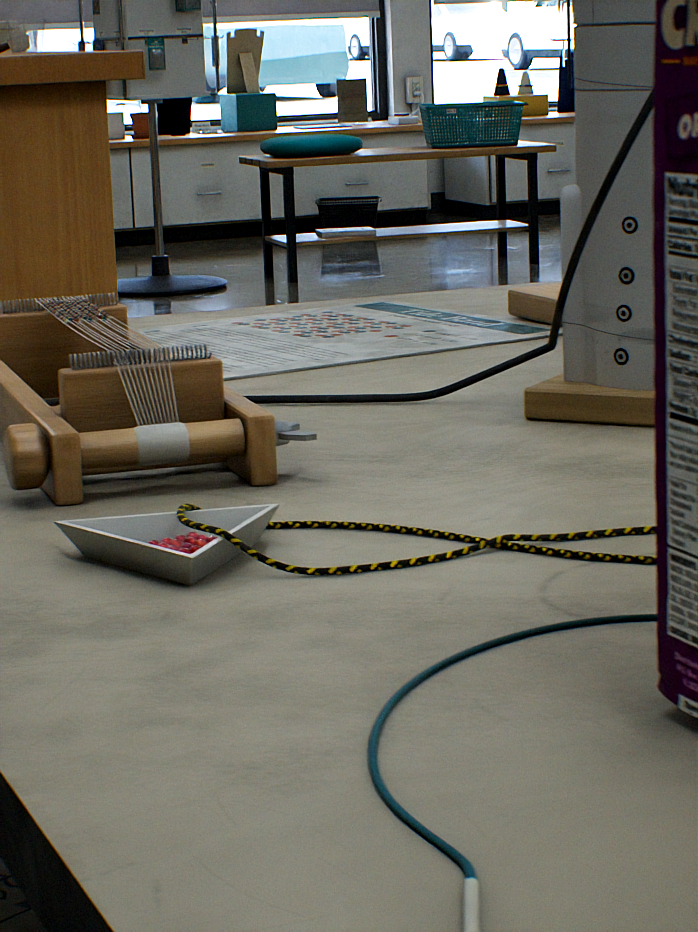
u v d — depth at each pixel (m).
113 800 0.555
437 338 1.319
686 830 0.520
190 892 0.494
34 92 3.429
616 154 1.016
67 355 1.142
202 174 9.552
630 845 0.512
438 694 0.632
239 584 0.765
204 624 0.716
